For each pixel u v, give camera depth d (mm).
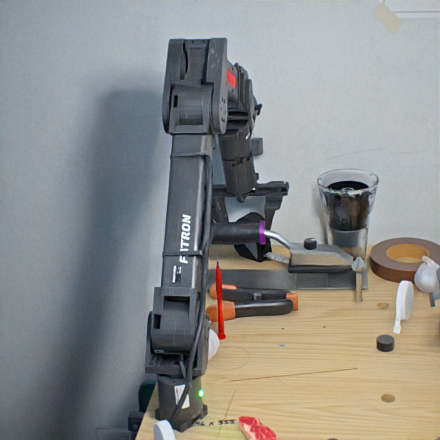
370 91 1605
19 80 1700
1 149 1748
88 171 1734
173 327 1158
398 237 1679
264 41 1607
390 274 1523
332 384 1252
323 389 1243
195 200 1198
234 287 1487
